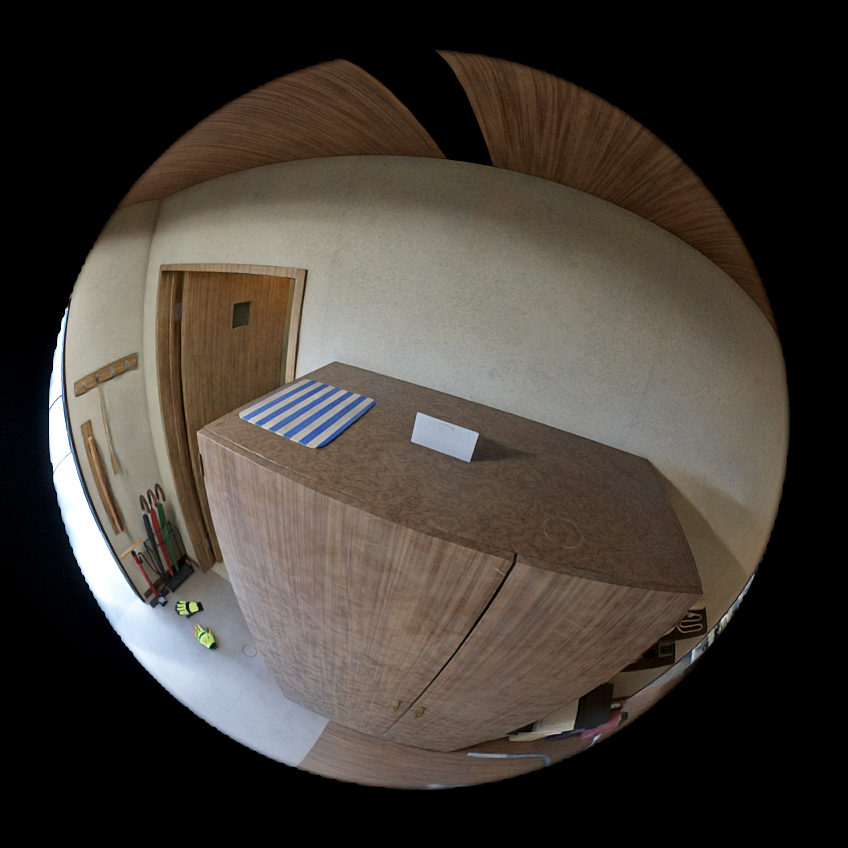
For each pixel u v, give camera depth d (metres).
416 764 1.008
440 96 0.330
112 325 1.027
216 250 0.978
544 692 0.552
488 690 0.592
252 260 0.954
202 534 1.883
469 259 0.789
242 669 1.386
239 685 1.260
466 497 0.532
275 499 0.511
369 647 0.623
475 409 0.870
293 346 1.011
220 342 1.632
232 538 0.613
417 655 0.584
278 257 0.926
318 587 0.575
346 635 0.627
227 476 0.535
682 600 0.366
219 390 1.747
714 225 0.328
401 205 0.777
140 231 0.937
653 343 0.716
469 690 0.610
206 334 1.507
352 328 0.947
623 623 0.414
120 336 1.112
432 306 0.862
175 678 0.993
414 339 0.909
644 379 0.757
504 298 0.802
